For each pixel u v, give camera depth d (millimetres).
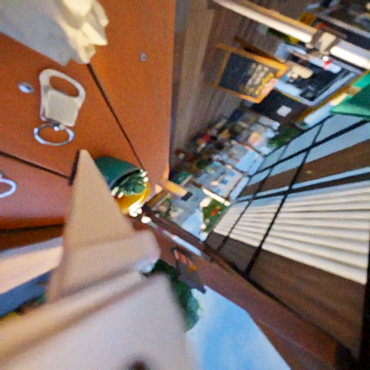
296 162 3352
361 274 1013
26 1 53
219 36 1306
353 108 627
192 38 1089
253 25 1596
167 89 199
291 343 1004
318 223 1620
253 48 1434
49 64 92
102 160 191
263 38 2062
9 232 187
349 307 938
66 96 111
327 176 2083
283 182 3096
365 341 749
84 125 145
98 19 72
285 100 3787
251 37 1772
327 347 687
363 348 738
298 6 2130
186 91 1597
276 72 1396
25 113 102
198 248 1963
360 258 1083
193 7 905
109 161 191
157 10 115
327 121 3844
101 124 160
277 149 5471
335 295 1027
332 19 2412
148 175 445
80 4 61
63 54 74
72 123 131
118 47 114
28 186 150
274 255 1740
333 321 942
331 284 1096
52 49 68
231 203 4583
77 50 73
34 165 140
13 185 132
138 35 119
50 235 205
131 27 110
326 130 3411
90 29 71
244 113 4661
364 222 1248
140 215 1686
